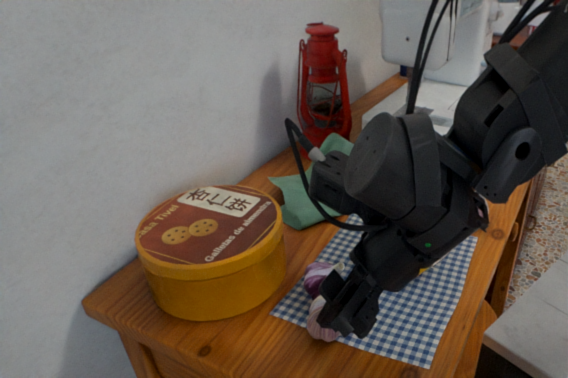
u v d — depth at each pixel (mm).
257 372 481
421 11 678
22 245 482
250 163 821
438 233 362
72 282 553
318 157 406
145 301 554
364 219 411
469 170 346
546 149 339
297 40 845
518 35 1296
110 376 648
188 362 505
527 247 2054
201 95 668
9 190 454
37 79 450
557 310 560
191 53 627
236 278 514
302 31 851
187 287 502
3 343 489
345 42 1007
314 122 852
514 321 543
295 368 487
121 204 591
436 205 345
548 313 555
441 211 350
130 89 555
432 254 390
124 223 603
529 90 307
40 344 532
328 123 796
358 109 1046
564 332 532
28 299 504
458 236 373
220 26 662
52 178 494
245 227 545
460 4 729
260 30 744
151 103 590
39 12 433
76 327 574
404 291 583
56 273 529
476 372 566
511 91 317
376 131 337
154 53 572
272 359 495
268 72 795
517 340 520
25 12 421
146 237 525
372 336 524
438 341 522
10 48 418
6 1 404
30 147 463
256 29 735
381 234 407
